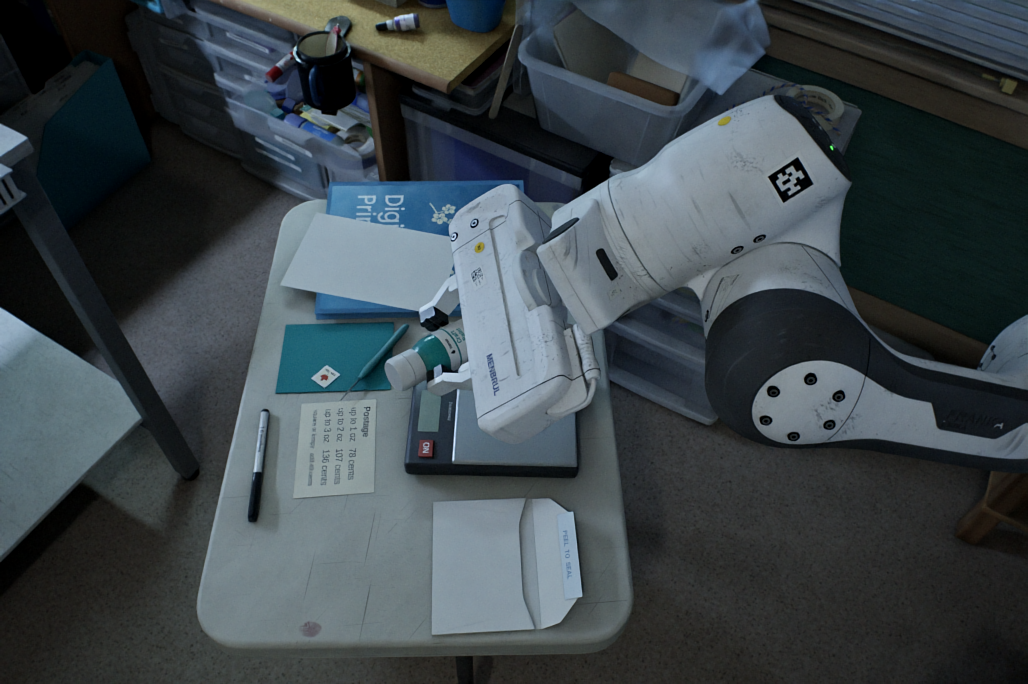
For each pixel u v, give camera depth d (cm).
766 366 44.8
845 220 186.0
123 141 218.2
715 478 174.2
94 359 187.4
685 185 48.5
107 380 156.4
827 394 44.7
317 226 112.9
